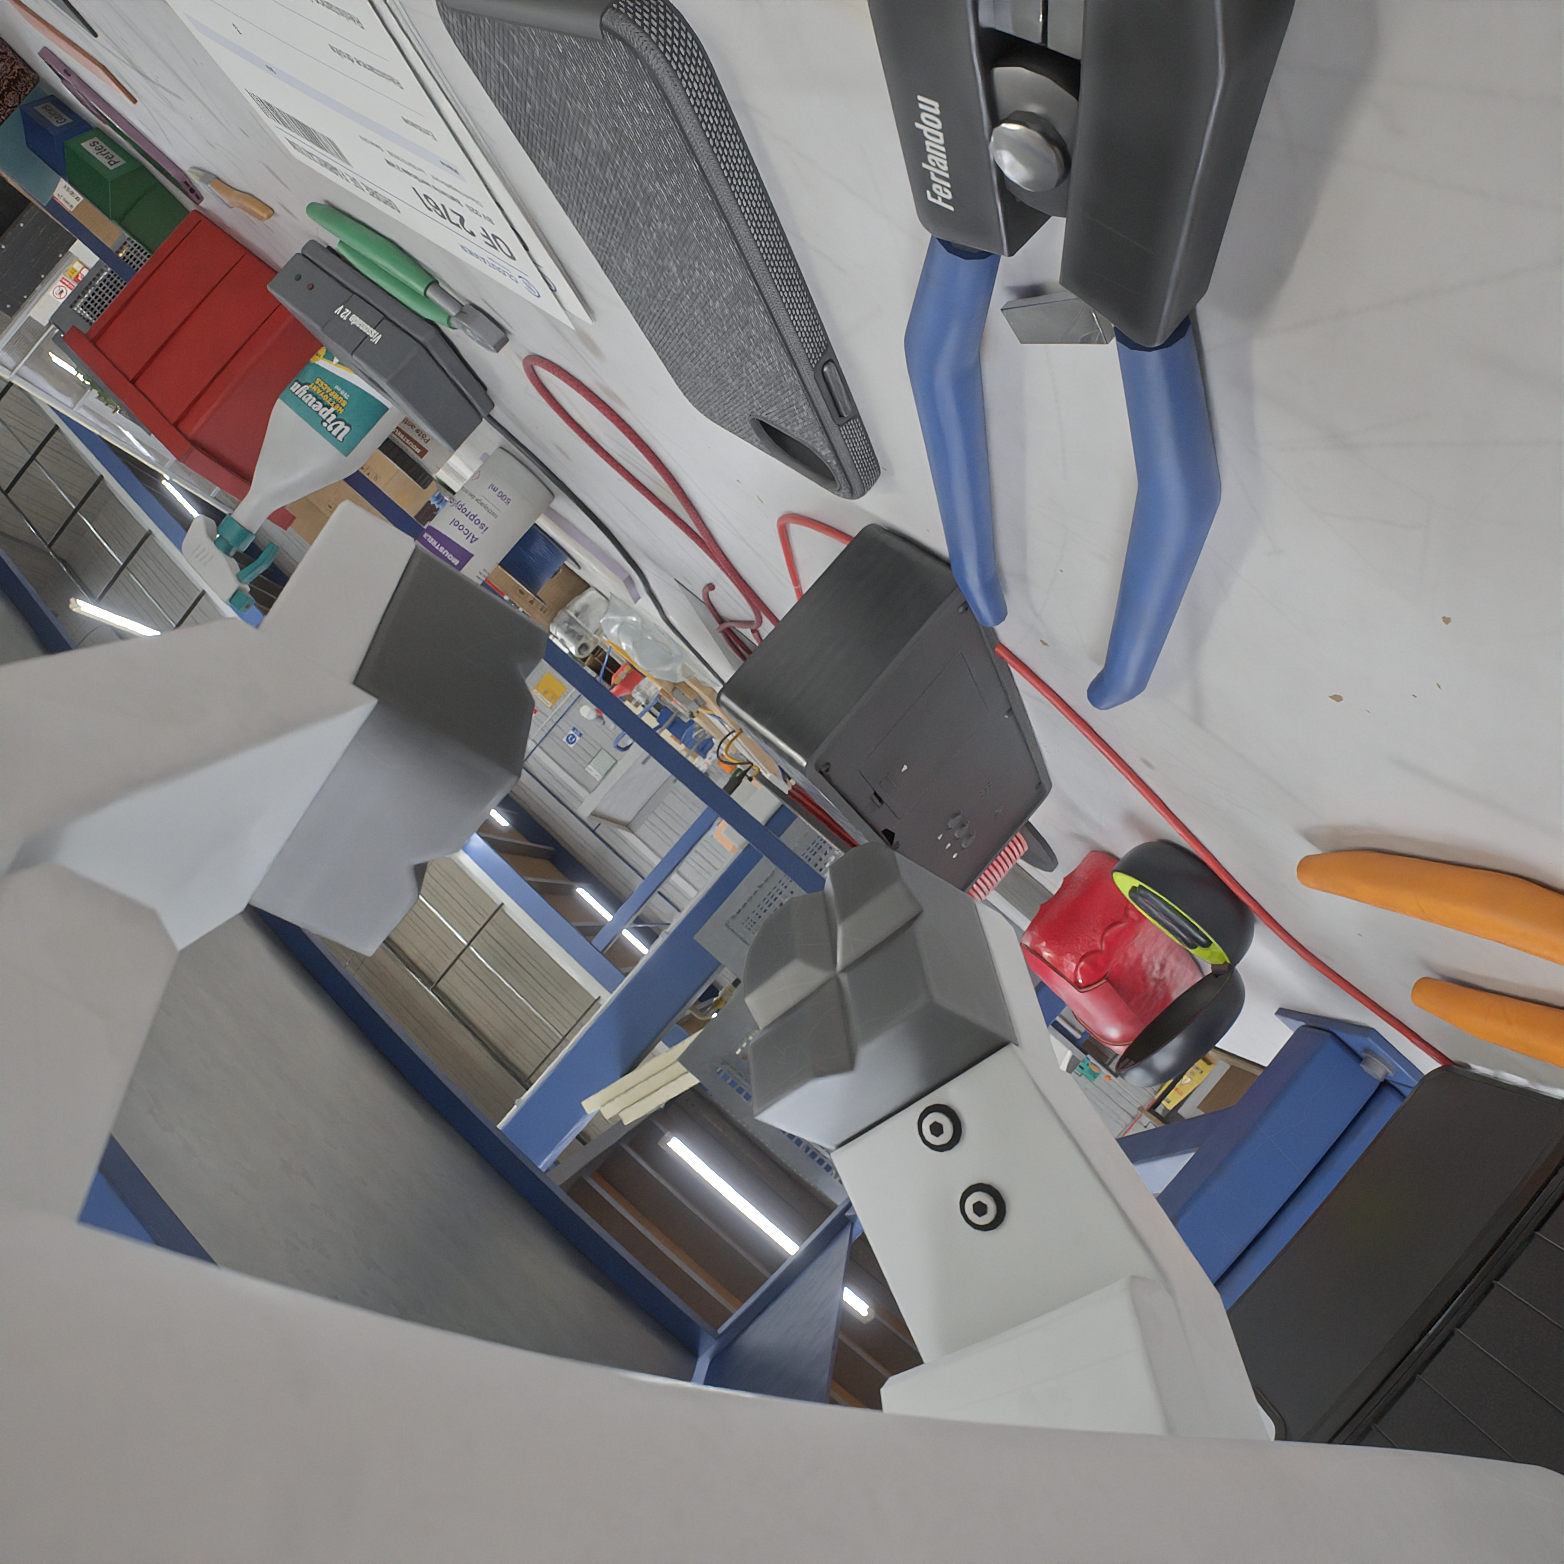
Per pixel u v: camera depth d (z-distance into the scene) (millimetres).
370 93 247
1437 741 156
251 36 274
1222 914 324
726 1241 4729
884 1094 69
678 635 1160
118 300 951
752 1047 74
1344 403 110
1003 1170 65
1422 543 120
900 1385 61
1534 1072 240
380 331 533
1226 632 187
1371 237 87
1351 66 74
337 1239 661
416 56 206
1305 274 98
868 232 158
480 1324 715
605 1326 893
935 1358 66
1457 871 178
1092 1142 63
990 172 104
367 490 1204
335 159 339
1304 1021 396
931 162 110
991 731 342
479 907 10669
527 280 311
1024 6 83
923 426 181
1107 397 151
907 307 172
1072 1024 5356
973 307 139
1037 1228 63
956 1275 66
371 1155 831
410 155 274
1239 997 325
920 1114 69
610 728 10722
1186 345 115
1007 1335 58
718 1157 6347
